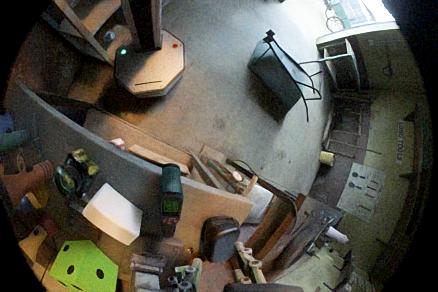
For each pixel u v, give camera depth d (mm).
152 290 144
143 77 639
